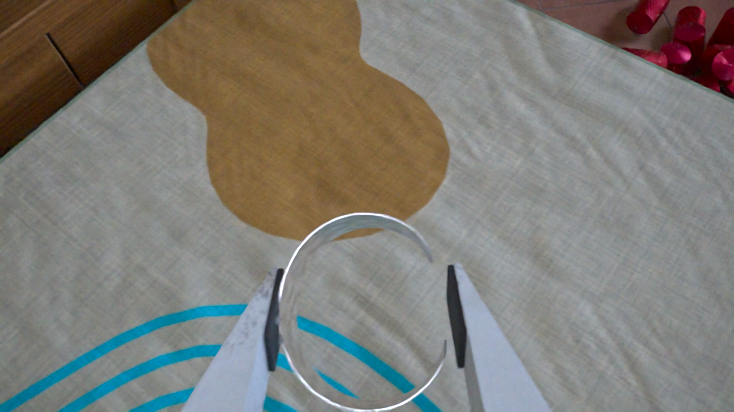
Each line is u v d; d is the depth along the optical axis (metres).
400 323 0.484
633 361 0.461
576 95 0.585
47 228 0.541
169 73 0.623
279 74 0.616
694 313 0.476
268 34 0.643
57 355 0.484
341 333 0.482
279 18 0.654
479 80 0.600
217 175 0.560
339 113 0.588
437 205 0.534
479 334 0.169
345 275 0.506
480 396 0.151
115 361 0.480
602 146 0.555
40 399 0.468
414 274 0.503
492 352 0.163
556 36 0.623
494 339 0.167
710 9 1.632
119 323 0.495
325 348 0.477
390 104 0.590
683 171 0.539
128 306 0.502
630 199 0.528
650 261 0.499
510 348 0.164
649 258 0.500
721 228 0.510
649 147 0.552
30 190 0.562
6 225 0.545
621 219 0.519
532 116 0.575
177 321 0.493
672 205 0.523
